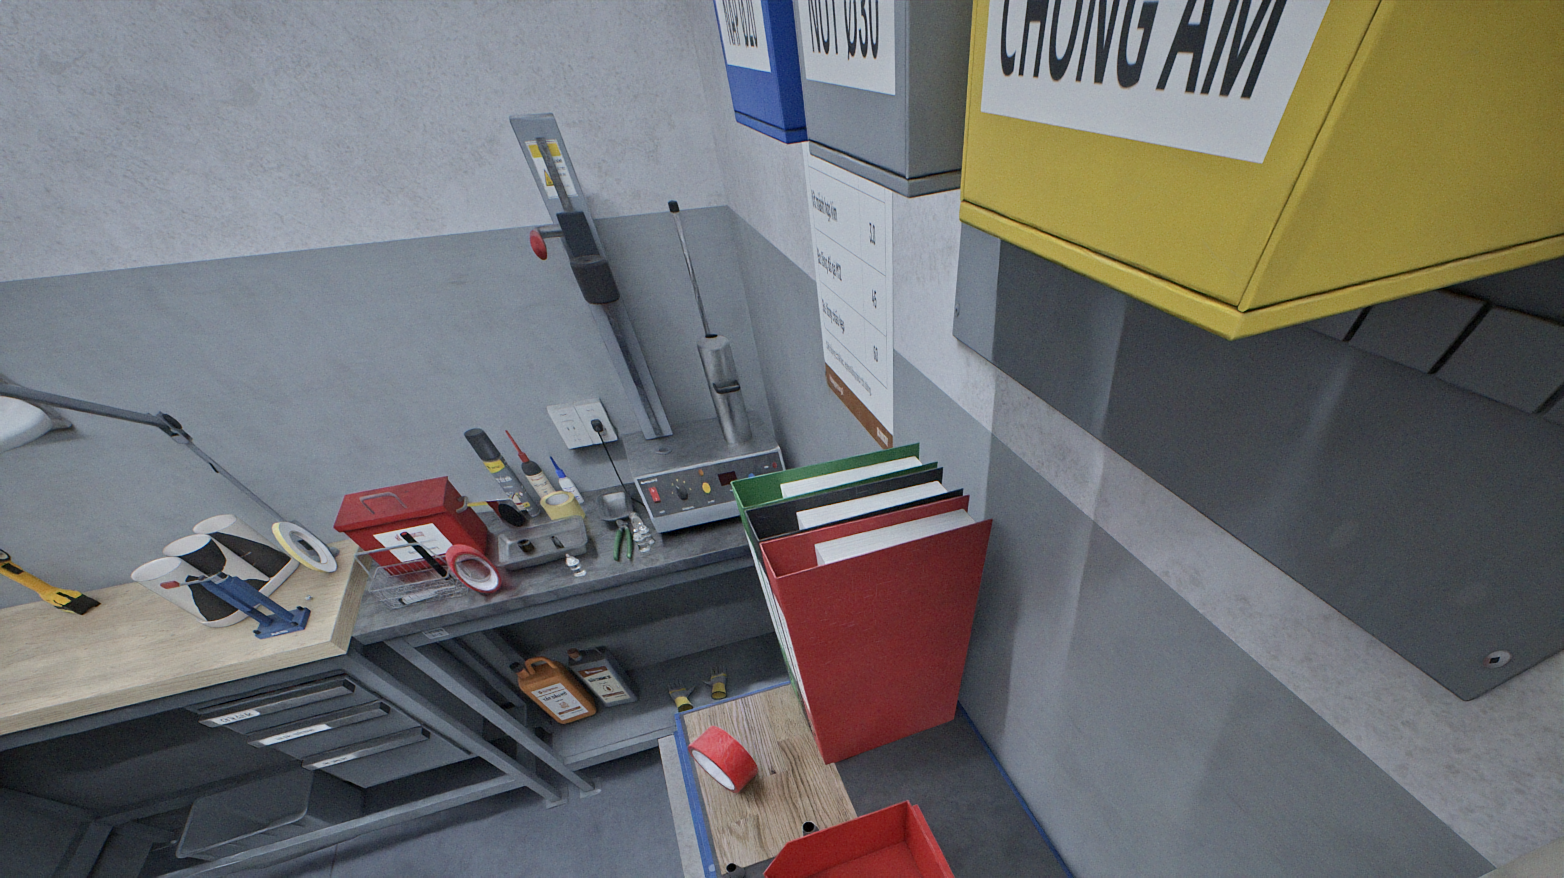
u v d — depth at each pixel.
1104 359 0.315
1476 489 0.185
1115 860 0.524
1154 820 0.439
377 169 0.867
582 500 1.362
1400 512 0.207
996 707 0.669
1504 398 0.168
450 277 0.996
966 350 0.454
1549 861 0.146
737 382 1.126
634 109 0.910
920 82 0.138
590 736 1.783
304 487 1.181
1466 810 0.227
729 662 1.973
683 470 1.181
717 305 1.177
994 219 0.126
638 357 1.119
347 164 0.853
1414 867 0.255
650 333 1.175
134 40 0.712
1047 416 0.387
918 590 0.480
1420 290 0.091
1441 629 0.208
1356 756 0.263
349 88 0.798
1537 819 0.205
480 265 0.997
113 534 1.130
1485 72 0.066
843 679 0.549
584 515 1.326
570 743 1.767
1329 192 0.071
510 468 1.238
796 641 0.471
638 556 1.223
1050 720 0.547
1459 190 0.078
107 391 0.960
